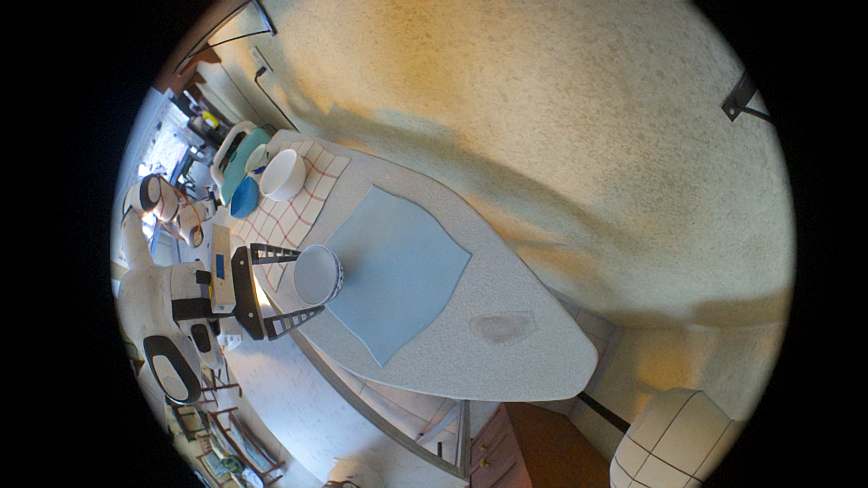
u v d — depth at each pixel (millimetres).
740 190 71
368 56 230
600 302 784
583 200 330
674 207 195
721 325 248
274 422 372
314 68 279
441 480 327
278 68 285
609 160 222
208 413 511
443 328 289
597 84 142
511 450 510
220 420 842
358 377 1051
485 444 703
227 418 876
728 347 191
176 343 64
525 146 296
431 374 273
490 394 260
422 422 964
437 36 171
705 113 66
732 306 175
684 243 224
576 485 262
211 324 126
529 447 486
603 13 65
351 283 312
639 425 215
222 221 1477
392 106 344
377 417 423
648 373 558
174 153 870
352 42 203
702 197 140
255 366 426
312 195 362
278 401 396
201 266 124
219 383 1005
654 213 236
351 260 320
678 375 383
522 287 295
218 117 1234
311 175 376
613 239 369
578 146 237
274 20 123
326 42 204
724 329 241
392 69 249
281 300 315
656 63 73
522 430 609
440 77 239
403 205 335
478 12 124
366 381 1044
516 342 276
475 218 325
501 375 266
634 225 292
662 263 311
